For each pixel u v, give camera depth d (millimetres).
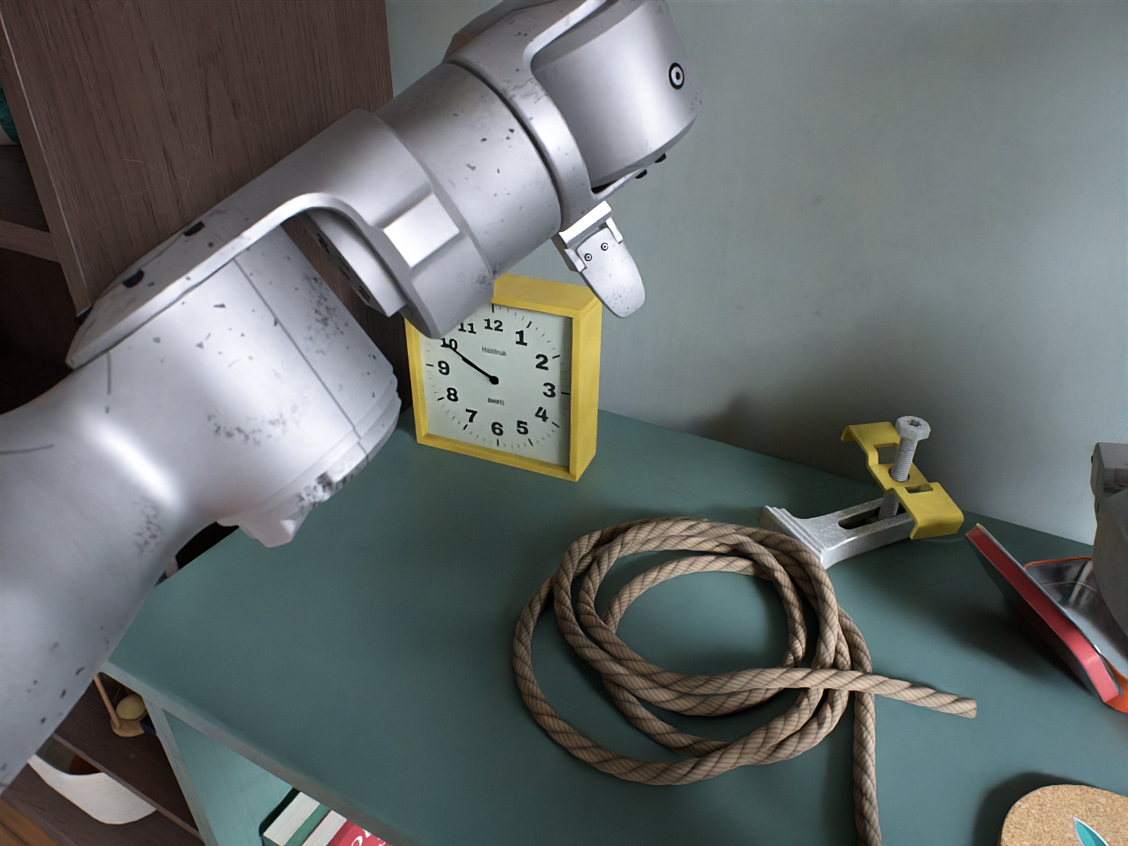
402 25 591
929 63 442
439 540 483
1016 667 402
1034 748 360
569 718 372
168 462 181
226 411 179
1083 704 382
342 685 386
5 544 144
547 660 402
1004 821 323
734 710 371
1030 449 515
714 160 526
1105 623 429
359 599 438
